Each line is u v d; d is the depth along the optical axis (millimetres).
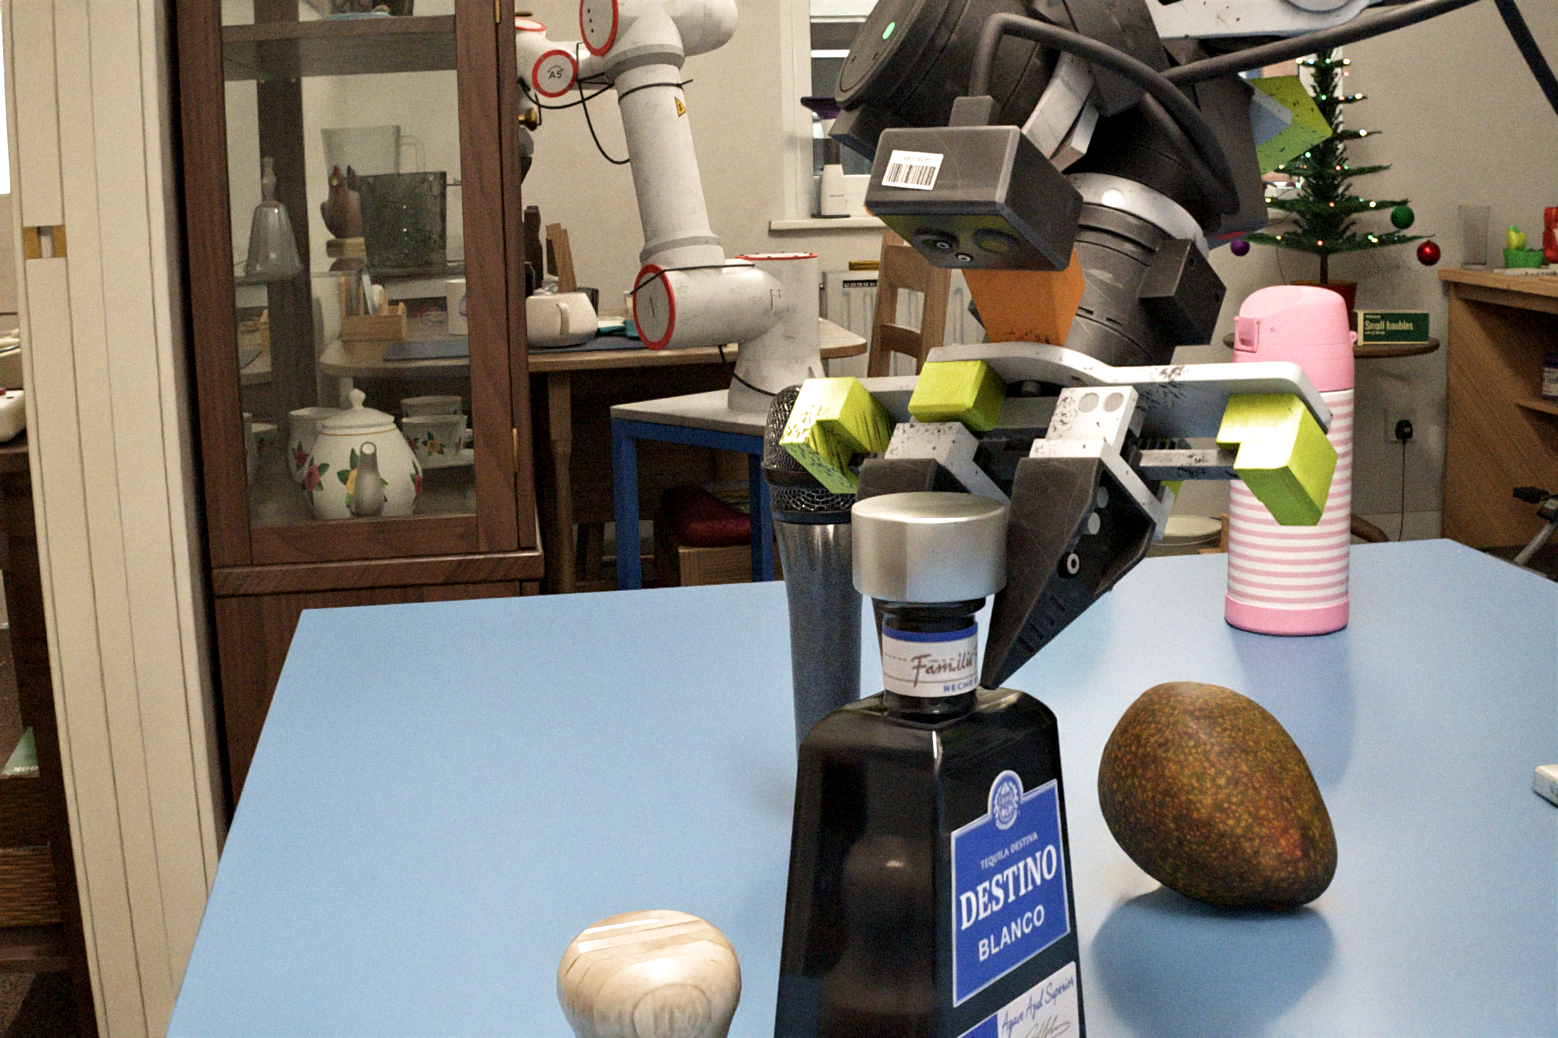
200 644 1848
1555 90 586
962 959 485
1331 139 4344
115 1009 1871
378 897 715
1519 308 4832
